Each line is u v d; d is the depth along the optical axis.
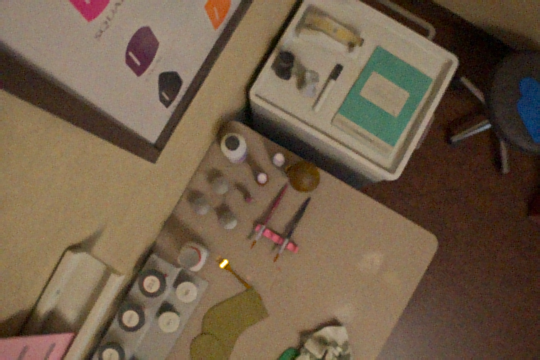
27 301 0.605
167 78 0.643
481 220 1.970
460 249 1.961
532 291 1.944
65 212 0.579
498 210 1.973
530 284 1.946
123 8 0.430
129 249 1.001
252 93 1.205
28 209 0.481
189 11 0.585
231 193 1.224
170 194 1.096
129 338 1.139
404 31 1.217
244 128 1.238
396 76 1.228
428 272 1.954
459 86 1.968
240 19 0.772
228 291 1.204
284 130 1.372
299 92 1.231
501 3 1.708
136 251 1.075
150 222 1.054
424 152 1.995
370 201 1.221
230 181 1.227
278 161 1.157
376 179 1.306
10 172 0.412
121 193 0.751
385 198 1.980
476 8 1.827
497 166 1.954
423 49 1.238
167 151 0.876
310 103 1.228
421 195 1.980
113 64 0.473
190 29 0.623
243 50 1.006
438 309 1.941
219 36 0.758
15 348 0.555
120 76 0.504
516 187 1.981
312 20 1.205
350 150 1.217
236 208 1.221
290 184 1.165
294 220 1.218
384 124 1.218
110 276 0.660
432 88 1.230
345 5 1.249
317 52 1.239
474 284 1.949
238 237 1.215
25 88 0.334
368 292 1.202
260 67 1.297
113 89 0.505
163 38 0.556
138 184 0.814
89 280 0.675
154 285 1.098
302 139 1.351
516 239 1.963
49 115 0.426
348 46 1.226
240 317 1.197
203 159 1.232
